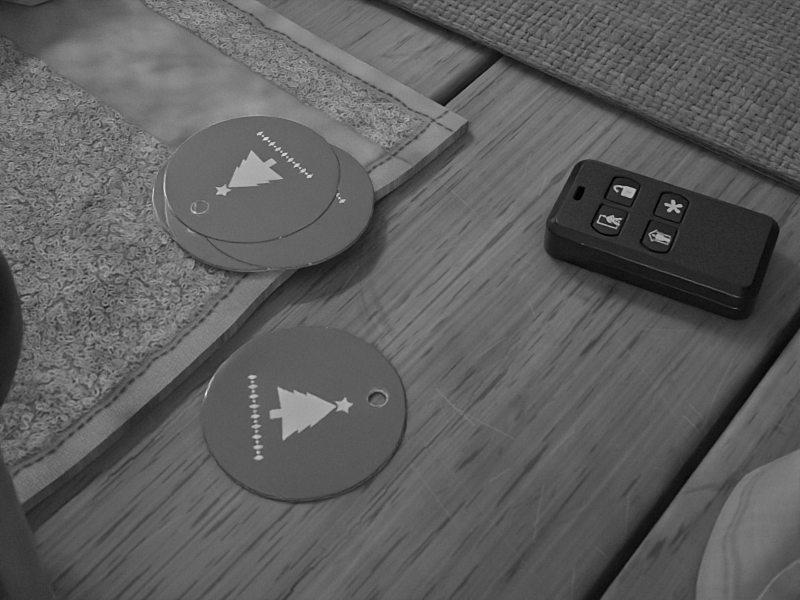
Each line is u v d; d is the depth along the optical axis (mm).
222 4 423
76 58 403
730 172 374
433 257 350
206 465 303
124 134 378
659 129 387
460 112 392
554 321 334
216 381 319
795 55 403
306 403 314
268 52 406
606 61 402
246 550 287
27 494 292
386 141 377
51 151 373
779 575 260
